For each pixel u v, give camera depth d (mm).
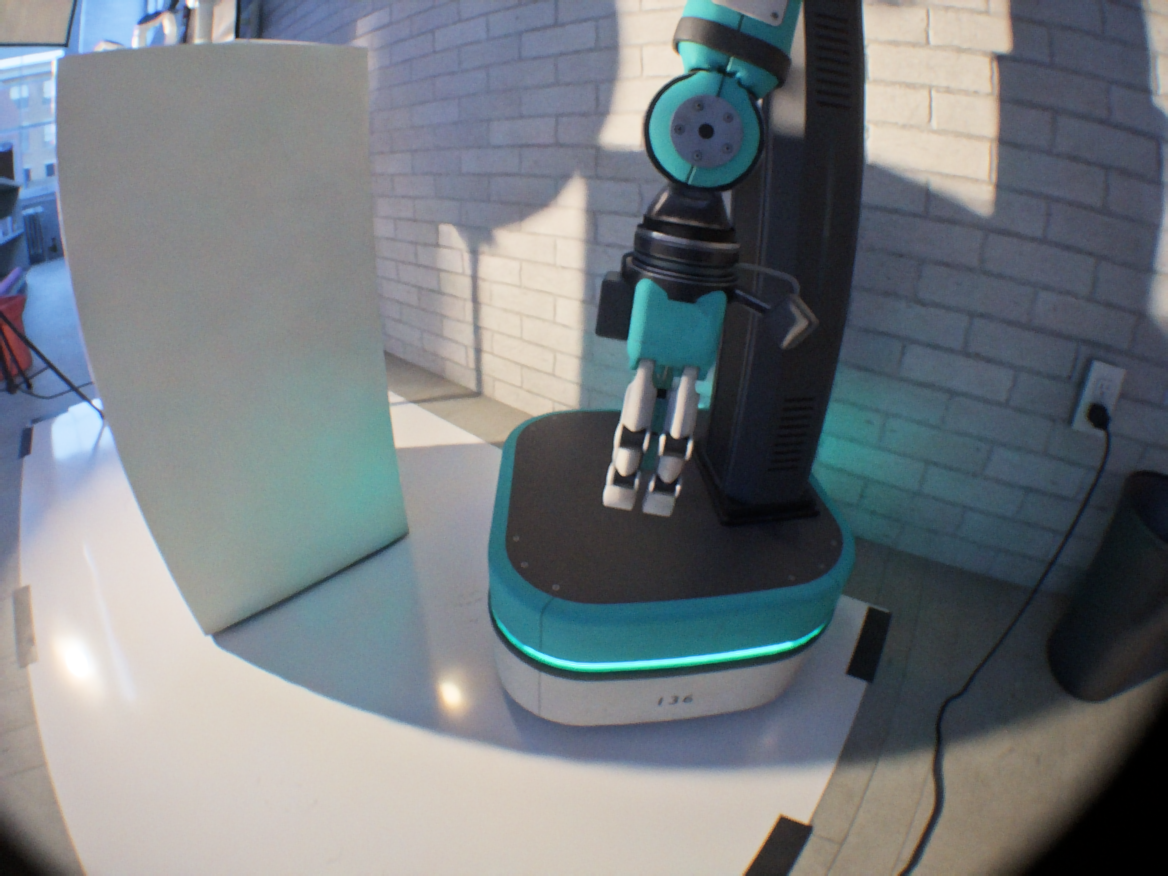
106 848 204
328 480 726
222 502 594
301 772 415
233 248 557
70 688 407
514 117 1143
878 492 771
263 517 646
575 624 428
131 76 407
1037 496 549
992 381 601
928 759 348
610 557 502
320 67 584
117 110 407
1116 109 355
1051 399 525
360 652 621
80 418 1169
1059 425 516
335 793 396
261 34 2027
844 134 412
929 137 600
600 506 586
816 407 500
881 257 703
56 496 818
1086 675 295
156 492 517
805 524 522
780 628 429
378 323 748
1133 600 259
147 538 773
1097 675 275
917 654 521
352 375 730
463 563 822
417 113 1369
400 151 1459
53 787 242
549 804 408
